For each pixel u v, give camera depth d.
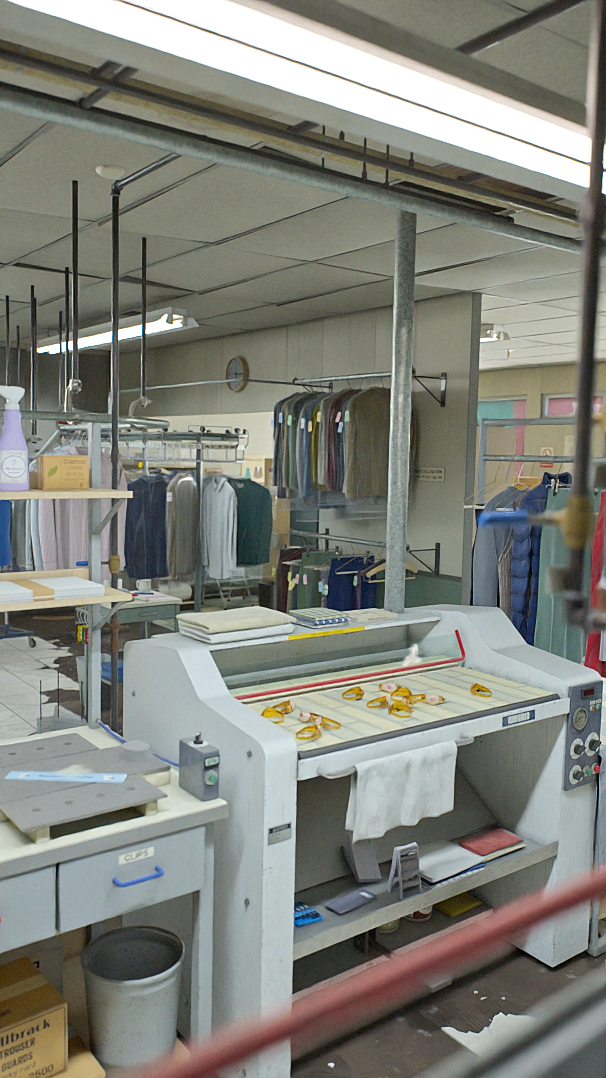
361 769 2.326
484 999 2.920
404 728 2.550
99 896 2.036
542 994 2.948
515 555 3.432
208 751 2.218
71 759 2.364
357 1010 0.411
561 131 1.727
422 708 2.741
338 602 5.921
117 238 2.691
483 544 3.545
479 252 4.314
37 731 5.446
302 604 6.184
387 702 2.726
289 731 2.484
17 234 4.170
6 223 3.988
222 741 2.401
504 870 2.849
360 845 2.891
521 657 3.170
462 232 3.984
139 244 4.346
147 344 8.366
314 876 2.750
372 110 1.583
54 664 7.291
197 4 1.241
